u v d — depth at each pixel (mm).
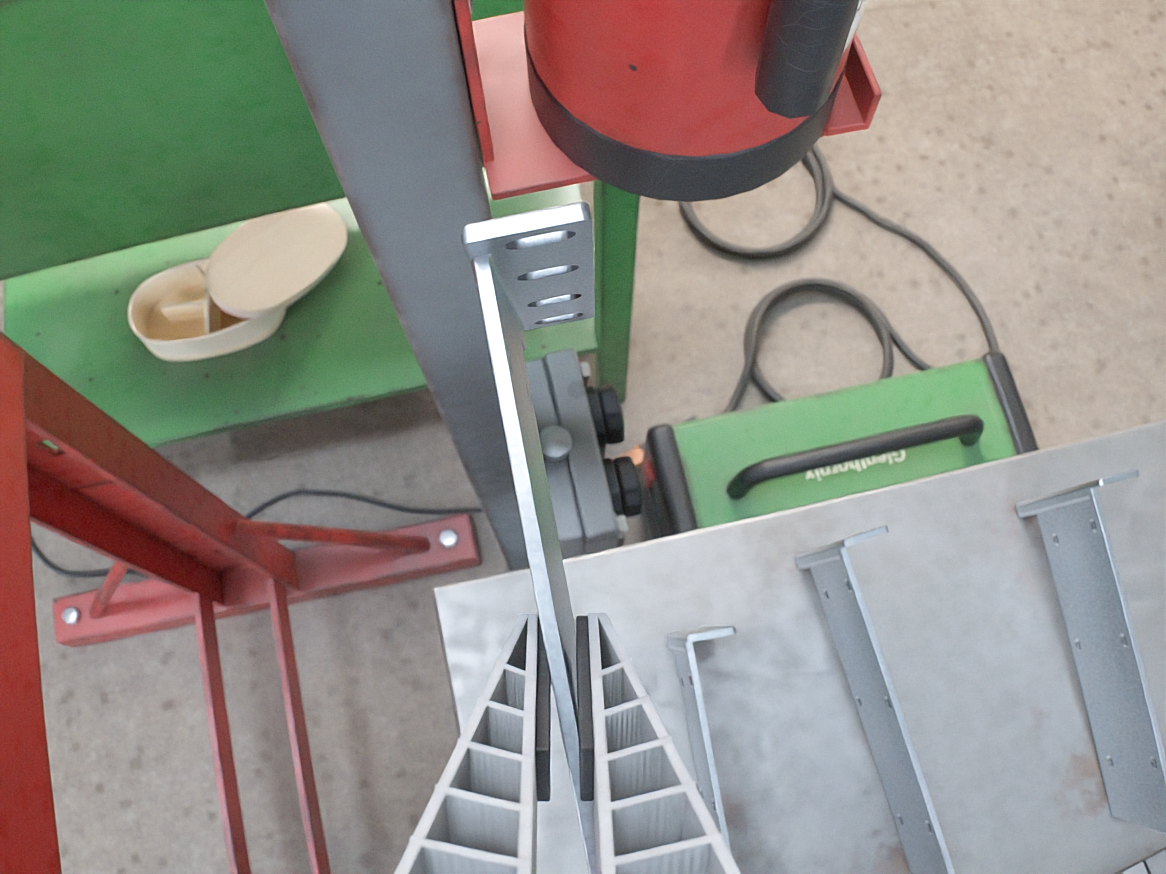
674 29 269
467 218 392
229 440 1395
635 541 1334
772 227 1471
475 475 708
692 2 259
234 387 1220
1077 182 1483
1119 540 494
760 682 479
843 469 1076
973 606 486
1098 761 460
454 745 1259
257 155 720
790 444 1087
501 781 141
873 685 427
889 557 496
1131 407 1368
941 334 1411
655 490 1122
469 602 496
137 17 567
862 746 468
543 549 162
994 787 459
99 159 679
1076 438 1357
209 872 1215
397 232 391
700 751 423
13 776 441
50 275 1279
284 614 1194
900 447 1020
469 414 594
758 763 467
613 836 131
